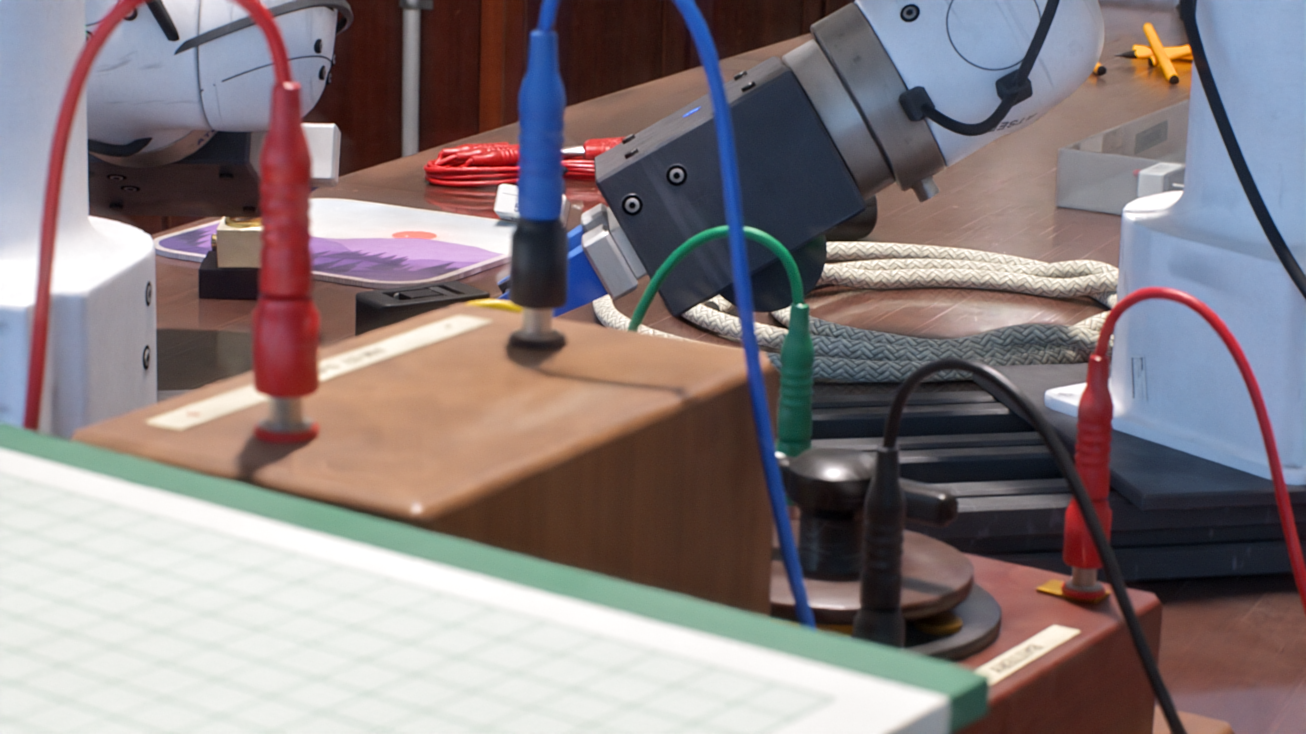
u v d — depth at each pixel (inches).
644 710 16.60
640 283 58.07
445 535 21.05
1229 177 42.06
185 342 52.50
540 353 25.06
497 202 62.17
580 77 184.38
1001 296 57.89
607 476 22.96
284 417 22.28
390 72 178.31
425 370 24.40
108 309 37.50
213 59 43.70
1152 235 42.27
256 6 21.62
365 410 23.15
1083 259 61.45
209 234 60.75
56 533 19.38
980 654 30.62
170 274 57.69
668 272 34.05
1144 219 42.98
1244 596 40.45
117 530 19.49
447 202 65.30
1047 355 52.05
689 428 24.01
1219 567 41.09
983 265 59.04
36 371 22.43
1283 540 41.32
